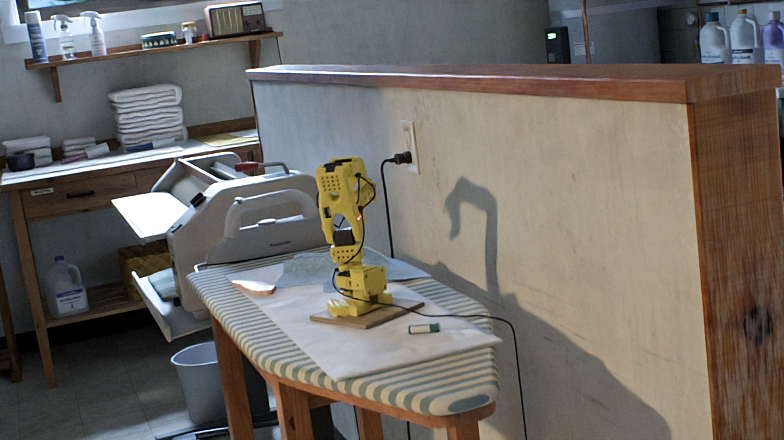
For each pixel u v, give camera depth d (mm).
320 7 5517
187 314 3041
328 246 2441
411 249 2443
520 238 1880
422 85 2155
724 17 5310
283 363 1637
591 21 5416
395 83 2303
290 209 2788
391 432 2875
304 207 2501
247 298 2060
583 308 1706
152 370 4684
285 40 5477
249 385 3810
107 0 5257
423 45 5733
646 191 1469
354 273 1799
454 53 5799
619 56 5427
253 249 2449
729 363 1400
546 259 1799
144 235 2811
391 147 2443
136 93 4979
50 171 4597
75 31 5117
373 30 5629
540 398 1926
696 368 1434
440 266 2285
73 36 5128
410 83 2217
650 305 1514
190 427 3790
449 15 5761
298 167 3304
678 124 1369
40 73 5100
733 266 1382
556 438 1893
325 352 1648
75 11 5208
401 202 2448
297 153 3283
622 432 1660
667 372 1504
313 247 2476
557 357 1829
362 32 5610
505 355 2041
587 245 1655
